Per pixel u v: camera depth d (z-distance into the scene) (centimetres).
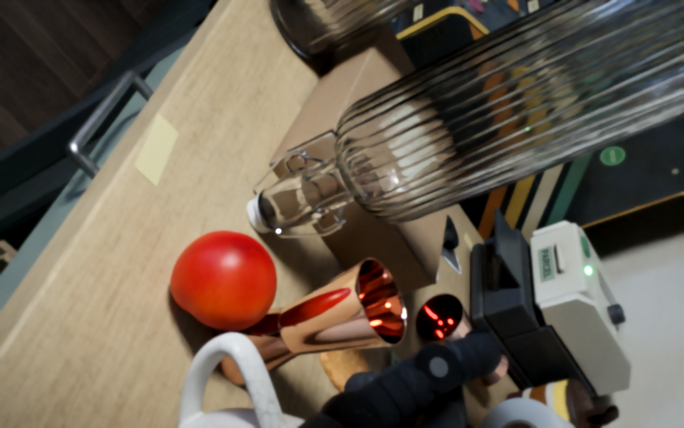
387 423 22.2
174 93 45.0
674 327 86.0
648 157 84.4
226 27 53.5
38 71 151.8
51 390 29.9
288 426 30.3
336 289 35.9
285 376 44.1
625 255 98.8
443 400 24.6
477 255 80.5
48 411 29.5
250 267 35.8
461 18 76.9
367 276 38.6
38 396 29.3
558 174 88.0
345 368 49.3
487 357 24.2
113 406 32.3
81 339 32.2
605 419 71.9
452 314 64.9
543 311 71.2
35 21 156.4
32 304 30.7
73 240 34.0
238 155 48.6
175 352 36.8
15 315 30.7
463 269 78.9
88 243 34.5
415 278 54.3
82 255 33.9
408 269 53.9
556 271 73.4
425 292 67.5
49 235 48.5
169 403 35.2
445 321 65.3
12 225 109.5
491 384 66.4
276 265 47.7
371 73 58.7
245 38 55.5
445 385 23.2
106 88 78.3
